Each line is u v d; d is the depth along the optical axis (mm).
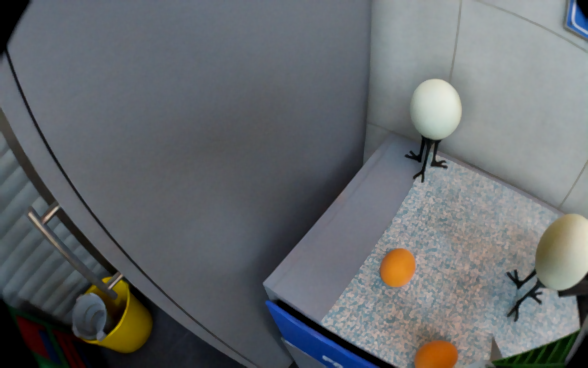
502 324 284
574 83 267
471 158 488
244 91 291
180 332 1128
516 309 288
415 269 366
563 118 313
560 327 247
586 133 288
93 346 993
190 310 355
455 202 437
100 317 996
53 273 832
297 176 453
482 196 440
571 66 257
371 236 412
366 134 624
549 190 396
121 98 184
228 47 249
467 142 475
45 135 138
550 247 219
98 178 190
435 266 364
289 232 508
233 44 252
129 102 191
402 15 407
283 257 530
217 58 245
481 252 368
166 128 232
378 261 381
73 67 139
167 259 289
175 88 222
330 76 415
